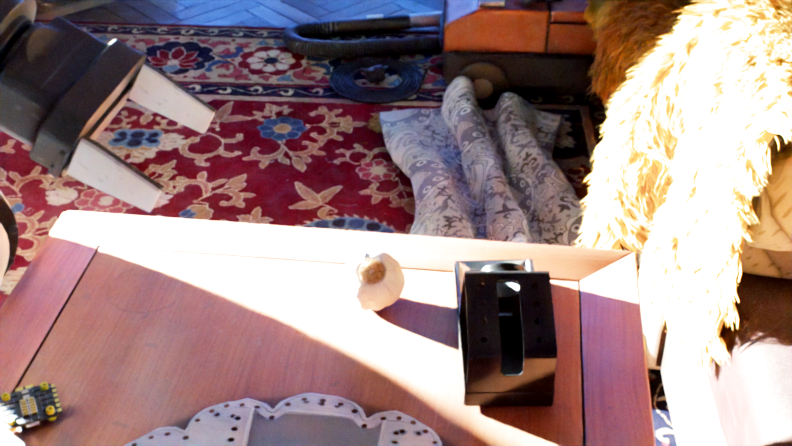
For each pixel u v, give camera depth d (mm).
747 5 1236
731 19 1231
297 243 1122
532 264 1060
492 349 899
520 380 913
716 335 1213
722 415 1237
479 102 2375
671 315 1296
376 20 2688
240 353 985
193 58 2592
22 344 993
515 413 926
